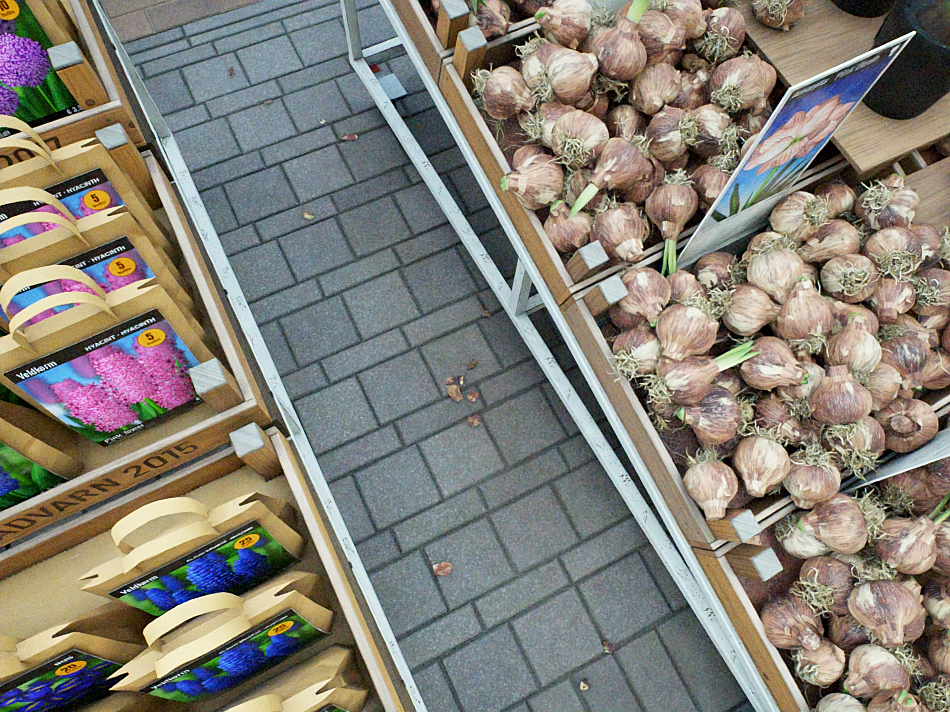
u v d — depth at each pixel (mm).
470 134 1285
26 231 909
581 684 1385
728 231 1227
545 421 1598
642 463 1247
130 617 929
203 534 764
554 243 1203
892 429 1131
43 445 885
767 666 1155
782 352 1108
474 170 1326
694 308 1078
